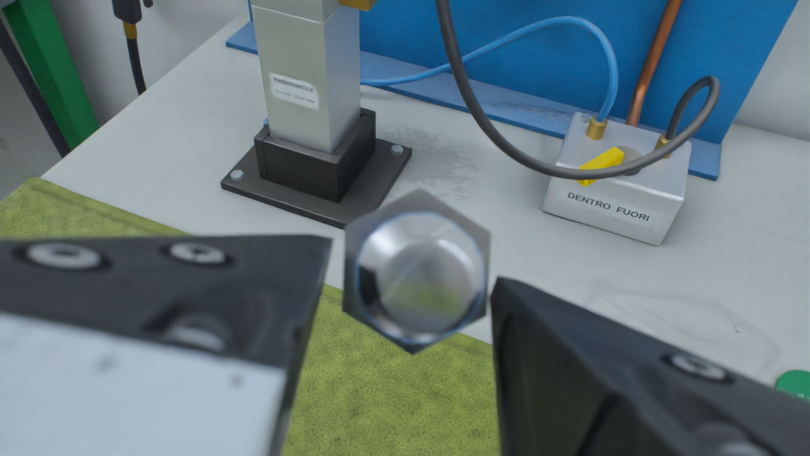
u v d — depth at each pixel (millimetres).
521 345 84
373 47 601
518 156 309
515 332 91
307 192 465
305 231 452
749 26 459
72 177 479
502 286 100
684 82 507
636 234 454
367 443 342
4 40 552
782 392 69
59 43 811
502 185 494
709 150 525
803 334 409
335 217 451
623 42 503
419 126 540
